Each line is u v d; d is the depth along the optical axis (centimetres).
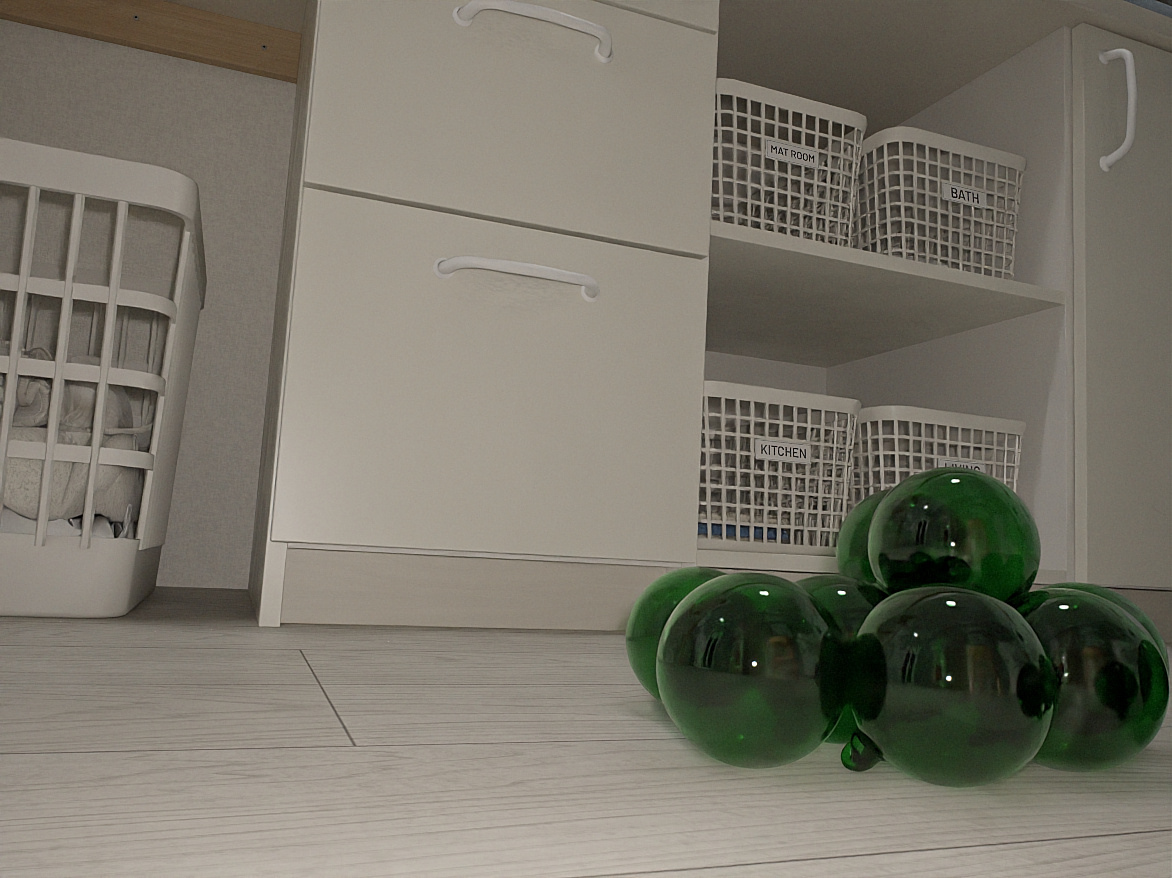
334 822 27.0
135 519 98.7
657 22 97.4
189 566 125.8
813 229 110.9
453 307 86.6
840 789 34.3
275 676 53.3
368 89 85.5
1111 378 117.1
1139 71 124.1
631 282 93.6
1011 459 121.8
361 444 82.5
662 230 95.4
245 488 129.3
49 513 80.2
